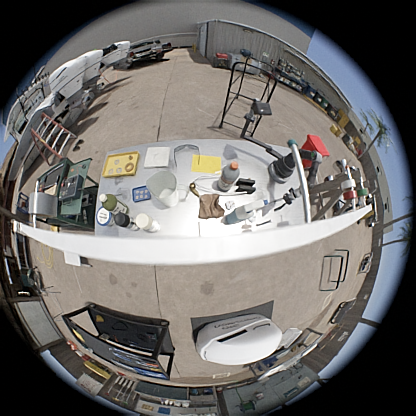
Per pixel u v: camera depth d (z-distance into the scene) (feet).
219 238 0.393
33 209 0.388
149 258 0.375
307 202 0.482
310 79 5.318
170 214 2.572
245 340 2.498
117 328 3.463
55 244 0.360
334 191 4.363
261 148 2.982
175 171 2.772
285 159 2.301
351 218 0.416
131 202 2.609
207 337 3.171
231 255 0.382
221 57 7.198
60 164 2.651
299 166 0.503
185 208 2.602
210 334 3.280
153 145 2.926
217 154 2.887
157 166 2.754
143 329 3.600
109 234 2.450
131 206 2.591
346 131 9.648
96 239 0.380
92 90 4.850
